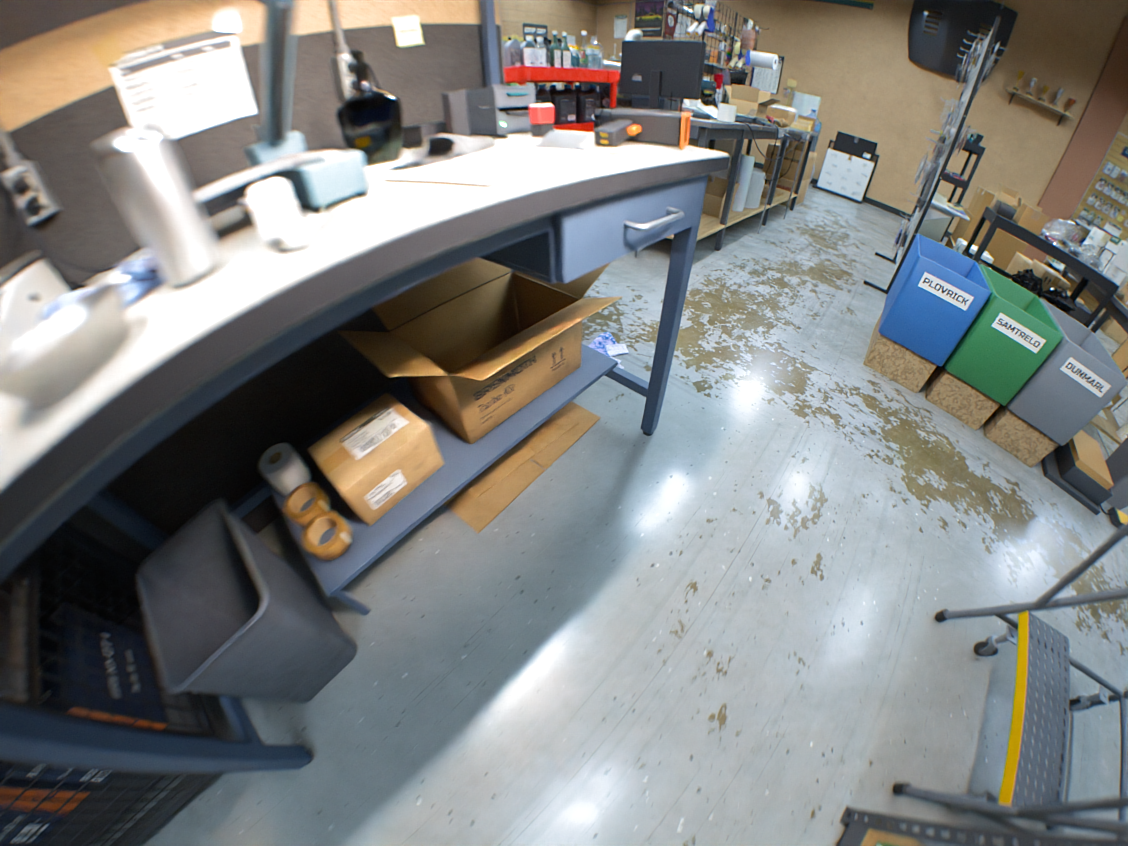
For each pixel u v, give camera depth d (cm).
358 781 65.0
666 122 59.9
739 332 178.4
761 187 263.0
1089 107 163.8
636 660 86.6
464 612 94.0
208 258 27.1
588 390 148.7
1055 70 170.2
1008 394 117.2
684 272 85.4
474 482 118.8
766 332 179.7
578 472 123.5
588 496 117.6
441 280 105.5
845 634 87.1
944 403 144.6
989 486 117.0
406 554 104.1
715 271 225.0
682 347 168.3
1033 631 57.9
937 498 114.4
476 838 59.6
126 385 17.5
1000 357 113.2
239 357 24.2
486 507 114.0
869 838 47.7
